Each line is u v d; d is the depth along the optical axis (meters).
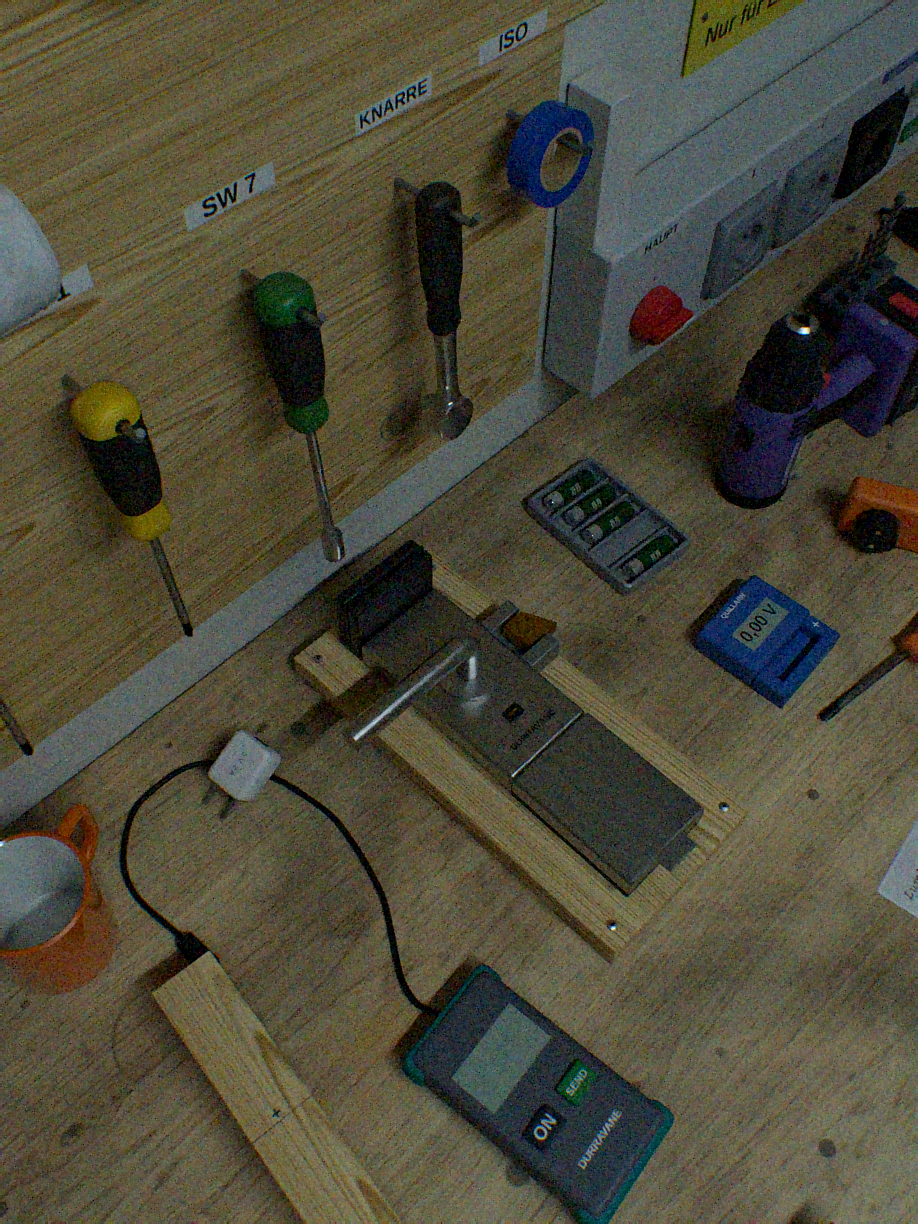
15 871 0.795
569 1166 0.722
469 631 0.916
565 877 0.830
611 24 0.826
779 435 0.969
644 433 1.100
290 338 0.663
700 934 0.833
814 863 0.864
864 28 1.089
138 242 0.610
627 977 0.815
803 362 0.915
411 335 0.840
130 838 0.867
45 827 0.871
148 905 0.834
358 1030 0.793
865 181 1.147
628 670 0.954
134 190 0.588
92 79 0.534
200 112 0.589
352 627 0.896
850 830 0.879
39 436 0.640
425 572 0.916
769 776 0.903
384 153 0.705
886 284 1.048
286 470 0.828
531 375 1.006
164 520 0.672
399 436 0.910
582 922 0.812
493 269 0.866
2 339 0.584
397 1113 0.764
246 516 0.826
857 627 0.981
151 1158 0.747
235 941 0.825
